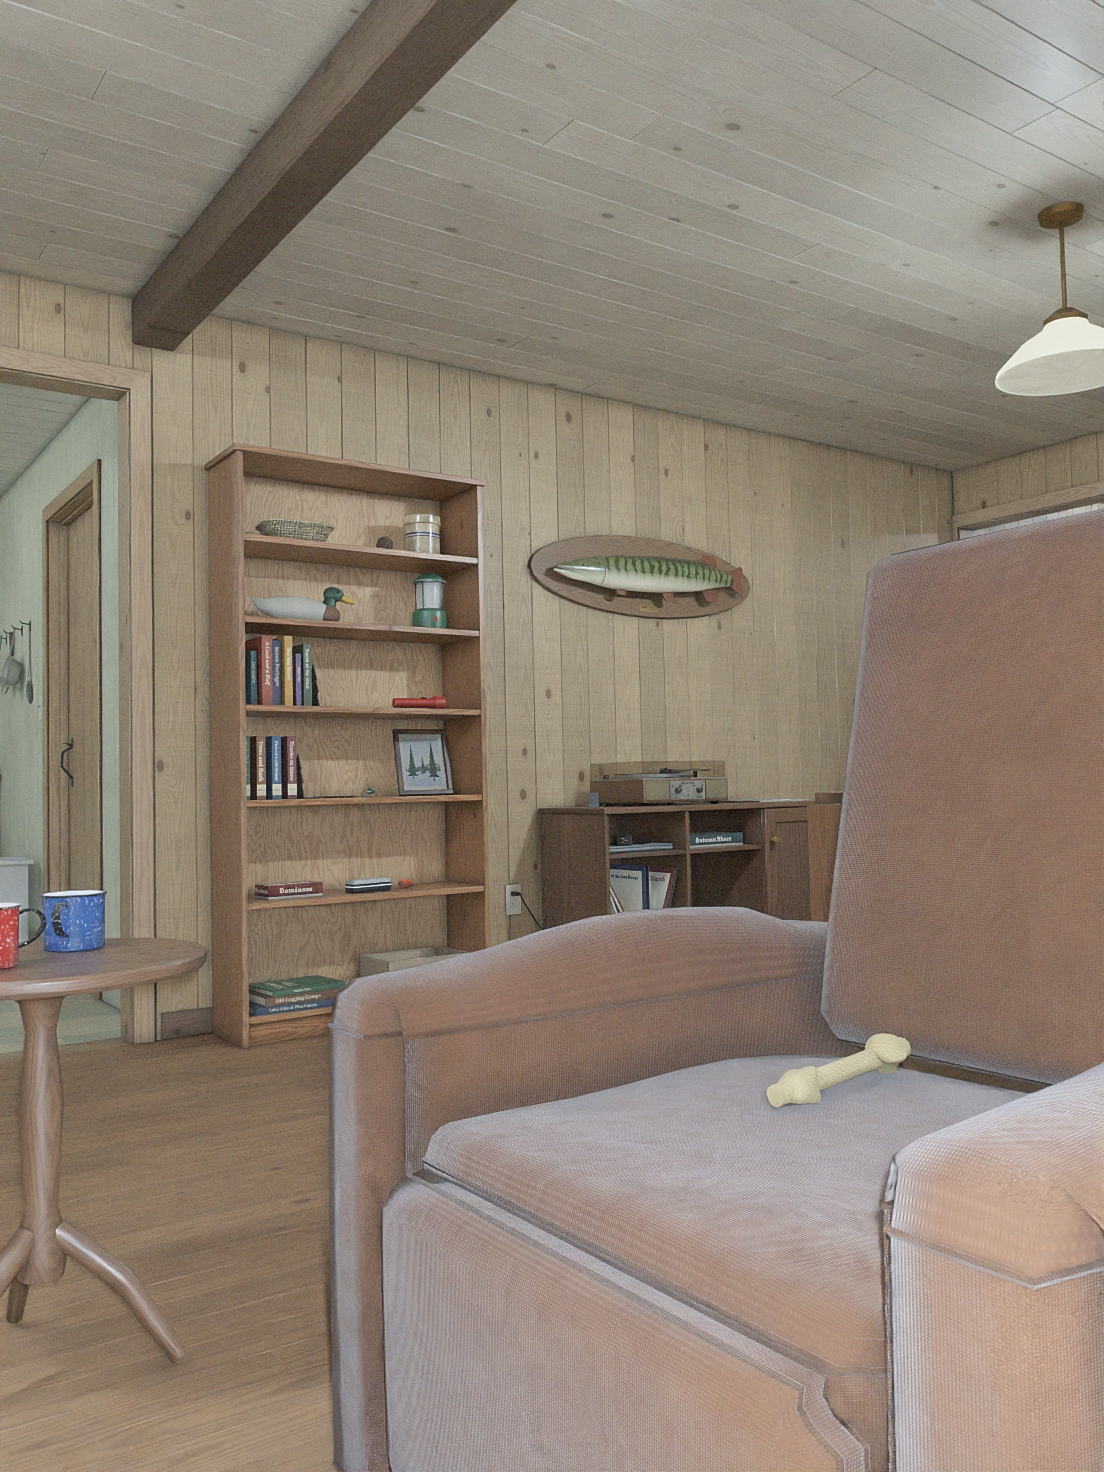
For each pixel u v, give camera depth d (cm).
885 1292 71.5
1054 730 133.0
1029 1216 61.3
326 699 415.1
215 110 281.0
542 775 469.4
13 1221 219.9
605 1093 130.0
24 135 289.8
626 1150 107.9
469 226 341.9
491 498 462.3
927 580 154.5
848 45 261.5
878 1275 81.1
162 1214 221.9
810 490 565.8
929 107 286.4
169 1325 162.4
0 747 635.2
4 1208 226.9
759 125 292.6
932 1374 65.0
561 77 270.9
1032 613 139.1
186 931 386.3
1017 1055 130.0
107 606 457.6
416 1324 108.8
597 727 486.1
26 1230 158.9
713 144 300.8
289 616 391.5
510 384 470.2
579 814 443.3
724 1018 147.8
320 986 383.7
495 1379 97.3
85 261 358.9
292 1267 195.8
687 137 297.3
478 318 409.0
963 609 148.0
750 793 533.2
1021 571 142.0
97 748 461.7
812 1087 118.2
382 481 414.4
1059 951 127.0
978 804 139.0
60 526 544.7
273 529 388.2
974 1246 63.2
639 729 498.6
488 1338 98.3
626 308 403.3
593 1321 87.8
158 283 361.9
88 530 515.7
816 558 565.7
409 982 128.6
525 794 464.3
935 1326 64.9
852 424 540.7
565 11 247.9
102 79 267.9
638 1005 140.3
